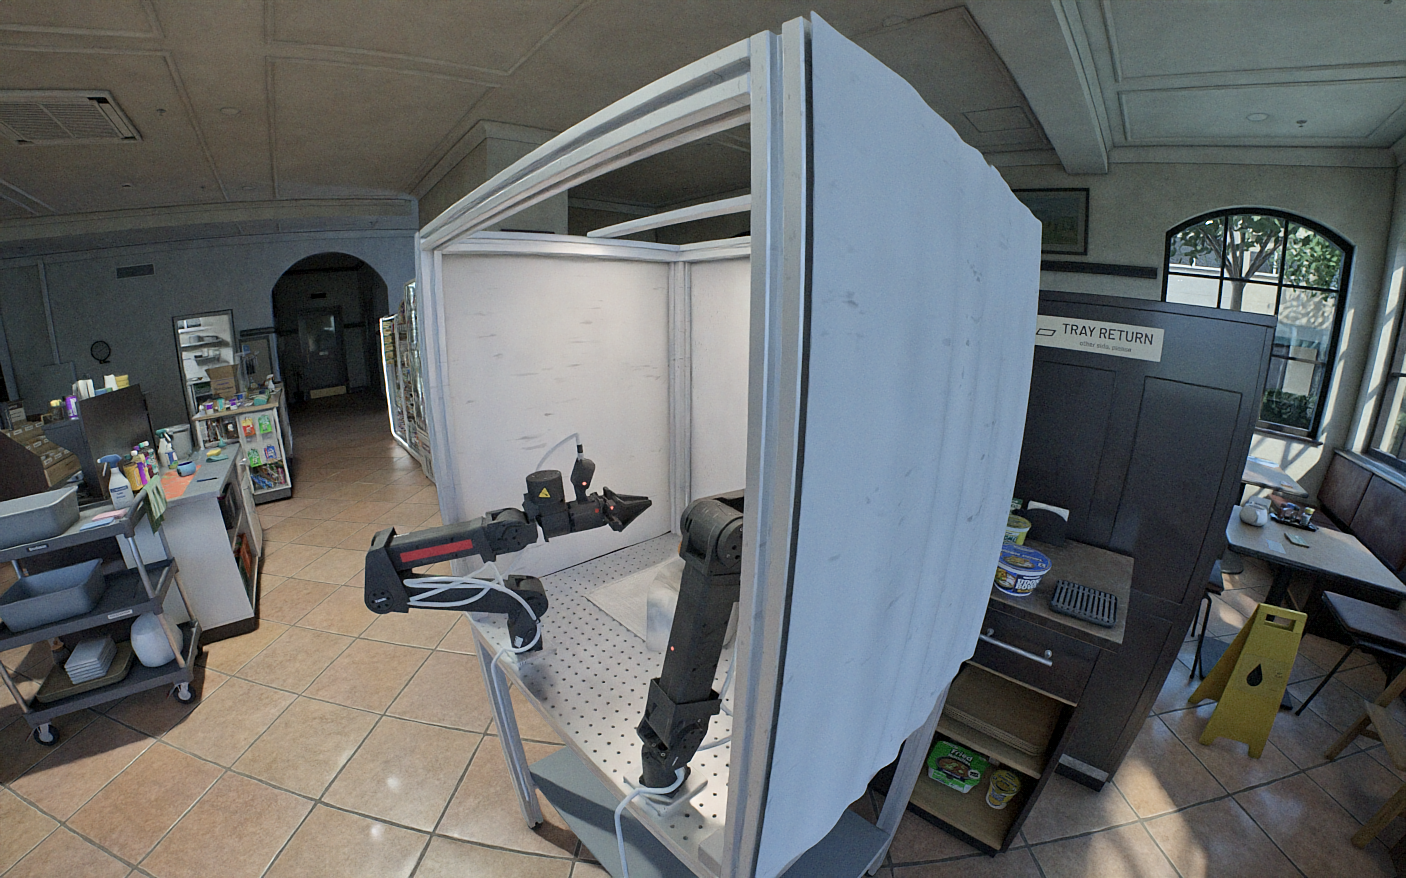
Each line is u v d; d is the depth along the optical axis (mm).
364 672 1882
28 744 1054
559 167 420
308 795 1246
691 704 570
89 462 1446
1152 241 3099
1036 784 987
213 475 2036
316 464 4964
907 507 426
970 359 462
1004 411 634
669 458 1402
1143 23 1529
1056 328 1168
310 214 4876
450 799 1344
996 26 1688
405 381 5393
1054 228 3689
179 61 1648
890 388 347
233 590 1944
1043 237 3786
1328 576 1124
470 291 925
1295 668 1528
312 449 5629
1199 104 2030
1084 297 1092
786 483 308
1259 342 787
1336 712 1225
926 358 389
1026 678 952
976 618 828
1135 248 3222
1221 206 2605
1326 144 1854
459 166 4186
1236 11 1214
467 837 1218
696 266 1224
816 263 261
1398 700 1163
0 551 939
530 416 1082
